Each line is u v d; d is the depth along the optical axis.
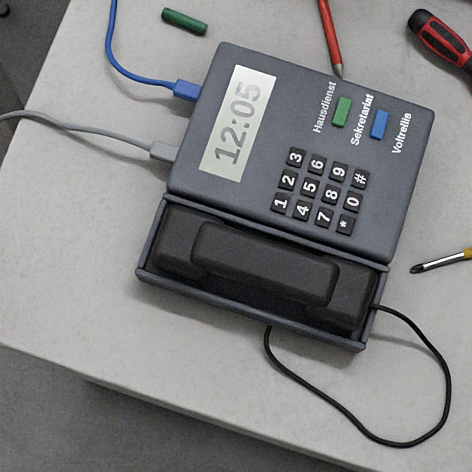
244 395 0.811
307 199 0.809
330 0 0.894
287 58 0.880
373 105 0.830
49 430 1.538
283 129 0.822
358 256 0.812
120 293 0.826
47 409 1.545
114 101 0.864
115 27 0.880
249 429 0.805
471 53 0.865
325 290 0.764
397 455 0.804
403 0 0.898
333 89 0.832
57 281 0.826
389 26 0.891
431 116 0.831
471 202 0.856
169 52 0.877
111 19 0.876
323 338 0.798
